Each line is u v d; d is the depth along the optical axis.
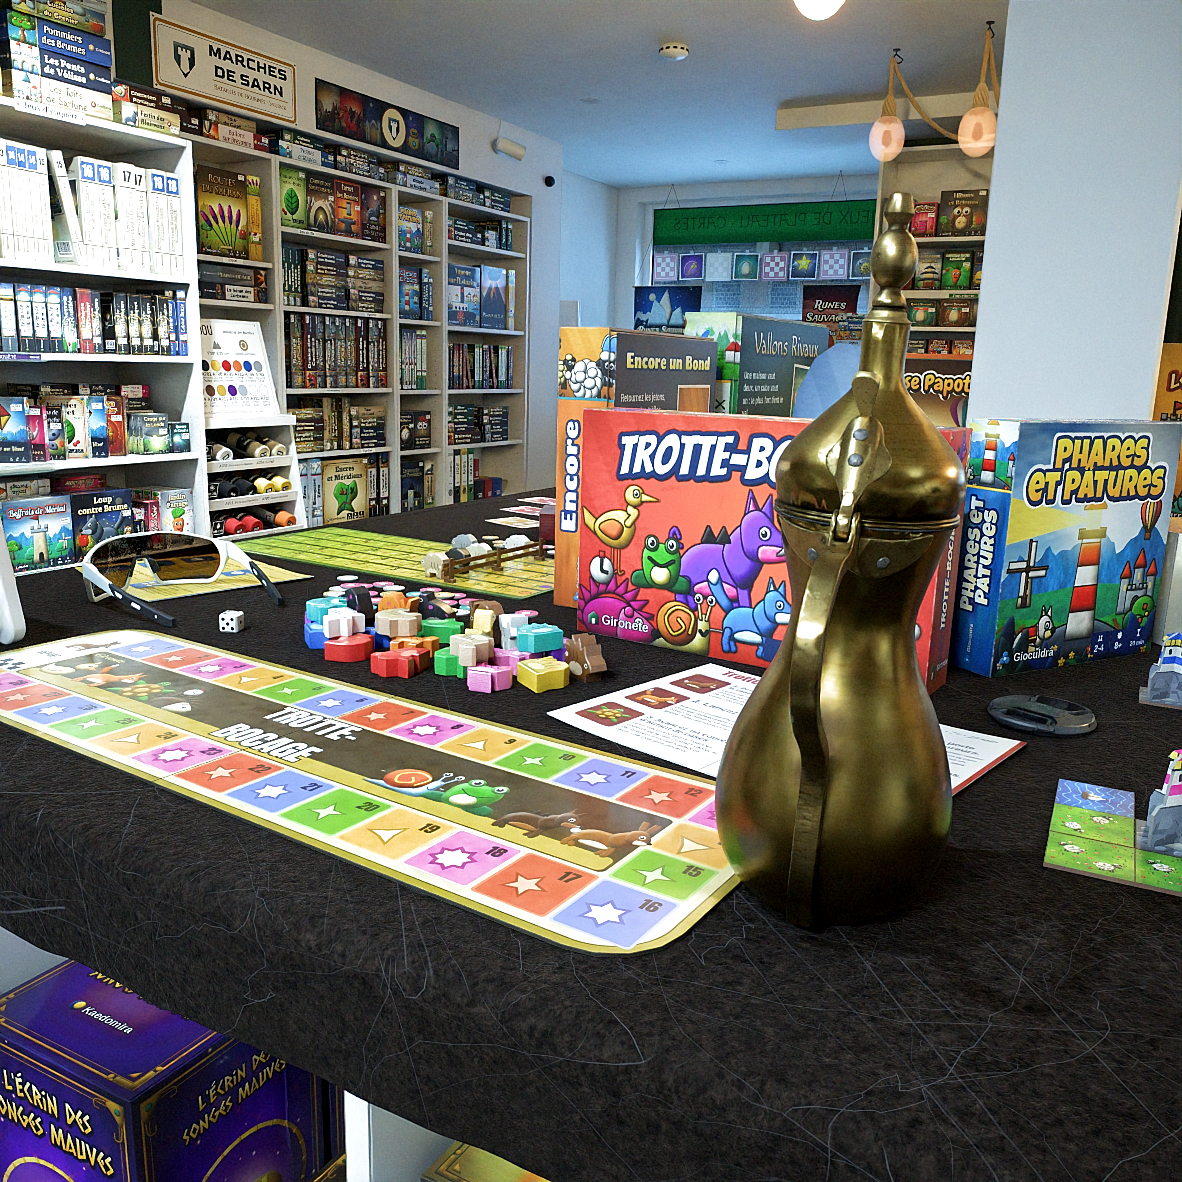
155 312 3.118
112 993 0.664
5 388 3.104
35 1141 0.624
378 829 0.514
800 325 1.323
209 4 3.531
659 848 0.503
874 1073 0.348
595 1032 0.368
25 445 2.823
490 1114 0.393
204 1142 0.623
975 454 0.806
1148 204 1.132
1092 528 0.831
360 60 4.157
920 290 4.811
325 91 4.086
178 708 0.679
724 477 0.811
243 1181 0.658
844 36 3.672
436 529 1.440
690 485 0.830
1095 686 0.797
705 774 0.601
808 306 6.344
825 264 6.568
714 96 4.548
